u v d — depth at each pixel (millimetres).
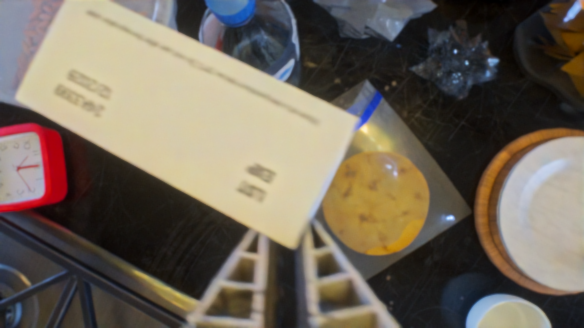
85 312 491
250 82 91
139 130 93
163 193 536
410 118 521
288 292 526
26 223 541
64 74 96
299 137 88
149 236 536
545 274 467
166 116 92
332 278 78
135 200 538
